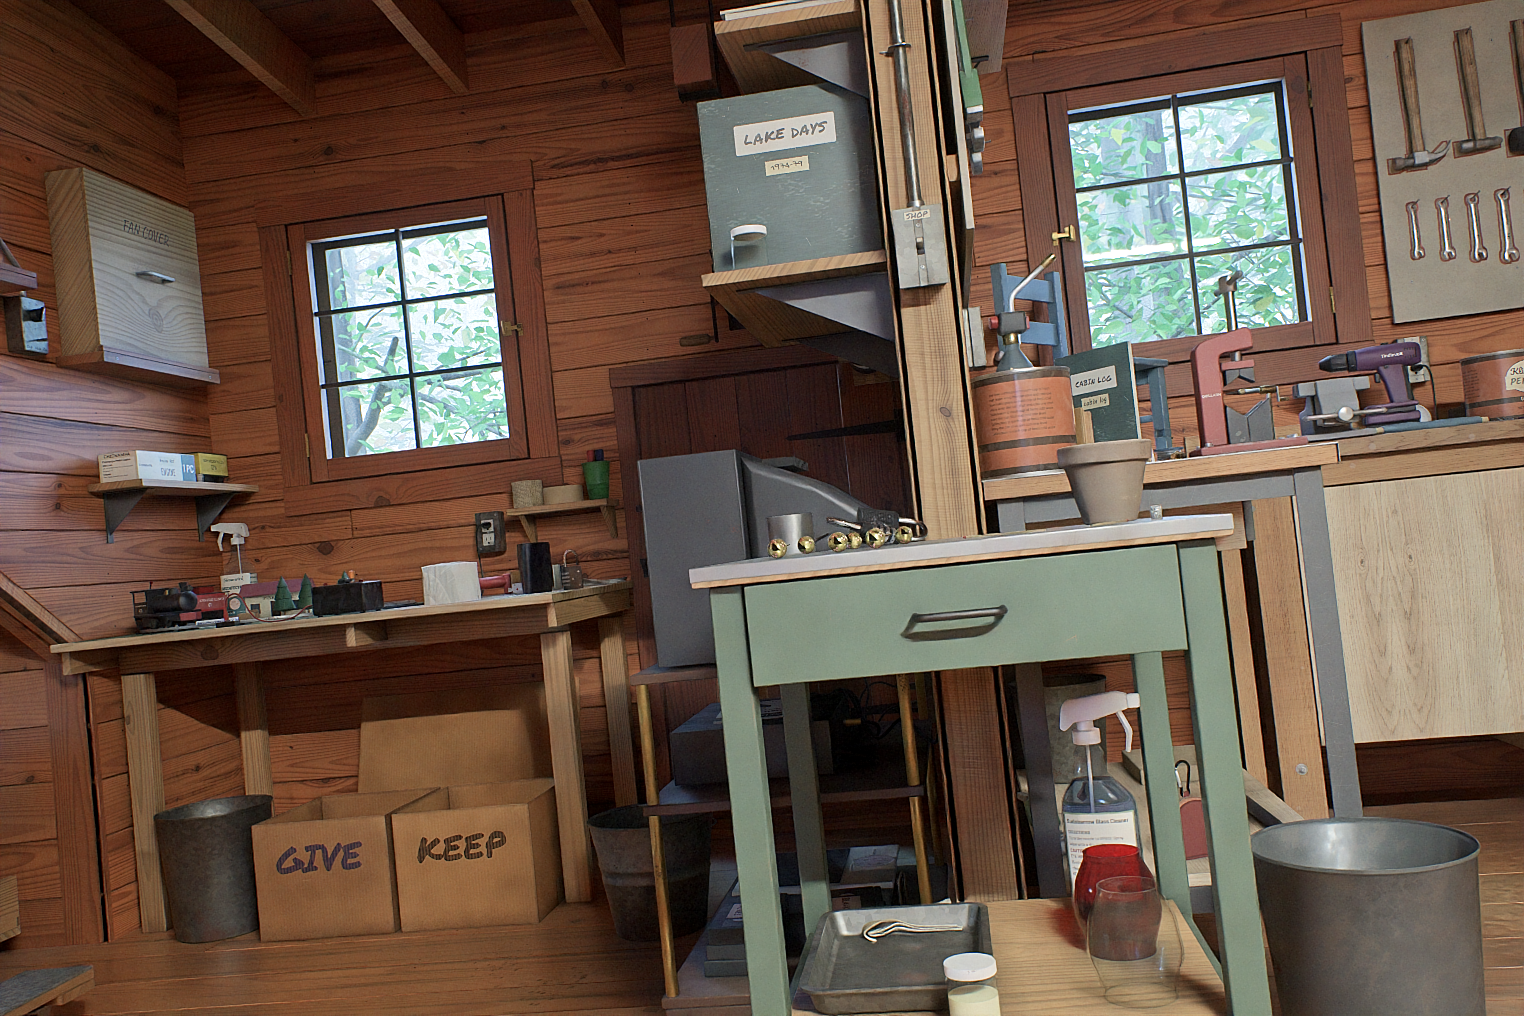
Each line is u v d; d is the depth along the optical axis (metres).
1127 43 3.448
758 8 1.986
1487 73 3.285
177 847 3.059
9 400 3.028
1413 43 3.311
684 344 3.403
